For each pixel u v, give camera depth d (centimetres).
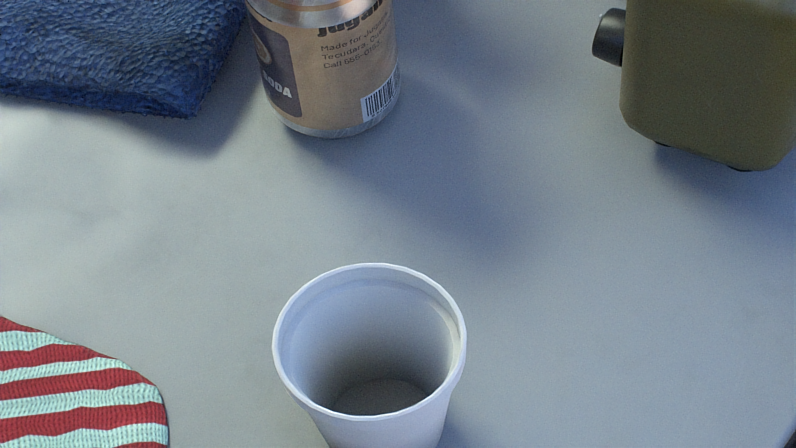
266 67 89.5
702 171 91.8
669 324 87.3
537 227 90.5
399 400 85.4
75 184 93.3
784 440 84.0
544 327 87.6
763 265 88.7
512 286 88.8
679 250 89.4
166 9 95.9
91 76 94.0
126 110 95.0
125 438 84.7
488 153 93.0
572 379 86.0
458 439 84.7
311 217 91.5
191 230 91.5
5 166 94.1
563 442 84.3
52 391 86.2
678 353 86.5
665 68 84.6
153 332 88.5
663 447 83.9
